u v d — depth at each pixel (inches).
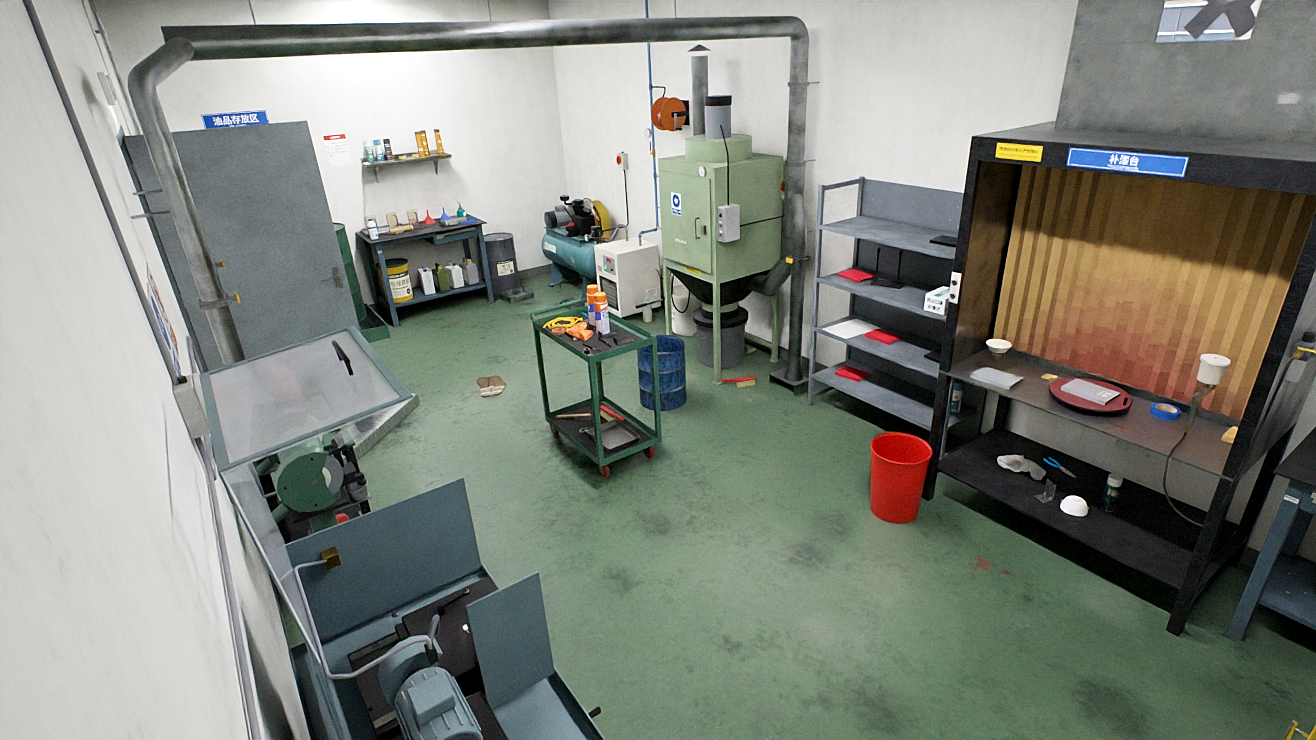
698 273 200.61
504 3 272.22
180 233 97.85
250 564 97.57
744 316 215.01
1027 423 158.65
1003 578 129.21
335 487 96.98
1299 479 99.89
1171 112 109.71
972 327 141.26
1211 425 115.81
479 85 276.62
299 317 185.98
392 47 116.92
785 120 193.63
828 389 196.71
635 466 169.22
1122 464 143.50
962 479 144.28
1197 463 105.96
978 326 142.63
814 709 105.54
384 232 260.39
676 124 225.09
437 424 192.91
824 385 204.78
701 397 201.08
